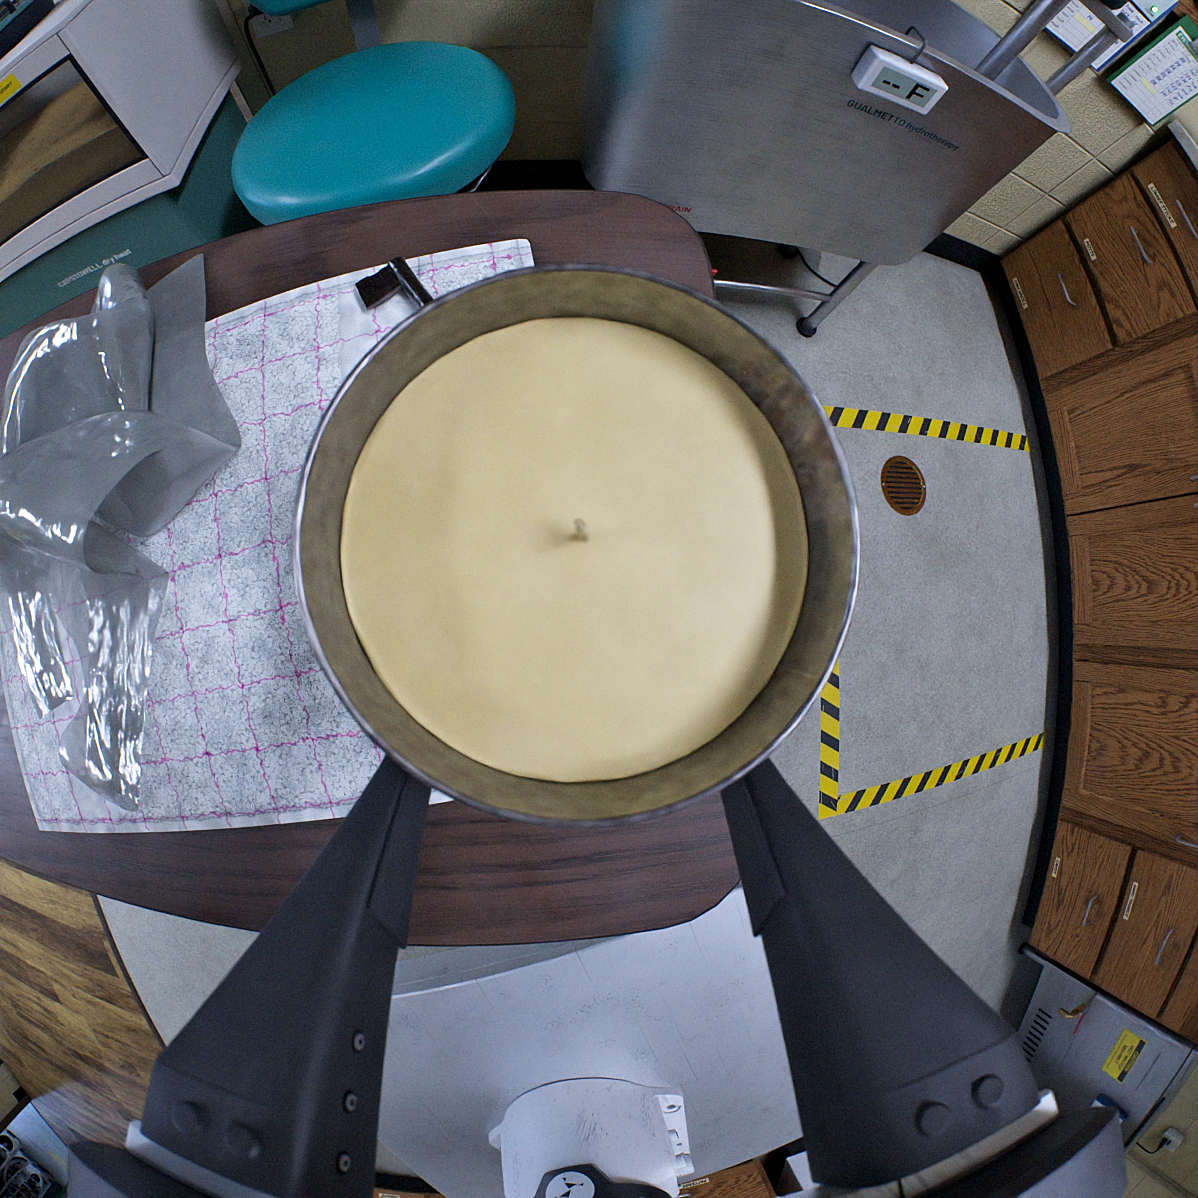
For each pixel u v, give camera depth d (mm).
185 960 825
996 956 1105
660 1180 213
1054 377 984
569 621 80
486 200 210
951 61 251
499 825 204
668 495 83
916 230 574
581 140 586
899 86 297
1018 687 1109
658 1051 313
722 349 79
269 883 190
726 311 71
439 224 207
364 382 67
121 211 390
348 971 51
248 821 186
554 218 214
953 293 1126
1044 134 302
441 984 300
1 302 389
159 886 180
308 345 195
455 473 79
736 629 84
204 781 184
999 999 1115
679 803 68
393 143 409
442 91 417
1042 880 1079
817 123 403
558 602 80
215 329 189
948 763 1072
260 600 191
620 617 81
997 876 1099
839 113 380
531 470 80
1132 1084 405
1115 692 864
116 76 184
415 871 79
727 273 1033
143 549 183
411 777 84
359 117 404
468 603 79
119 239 441
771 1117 324
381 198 427
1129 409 753
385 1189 746
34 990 687
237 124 503
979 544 1098
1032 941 980
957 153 391
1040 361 1005
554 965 306
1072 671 1027
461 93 420
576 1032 306
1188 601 645
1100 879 800
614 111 459
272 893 190
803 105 379
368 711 66
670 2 273
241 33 355
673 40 321
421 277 202
